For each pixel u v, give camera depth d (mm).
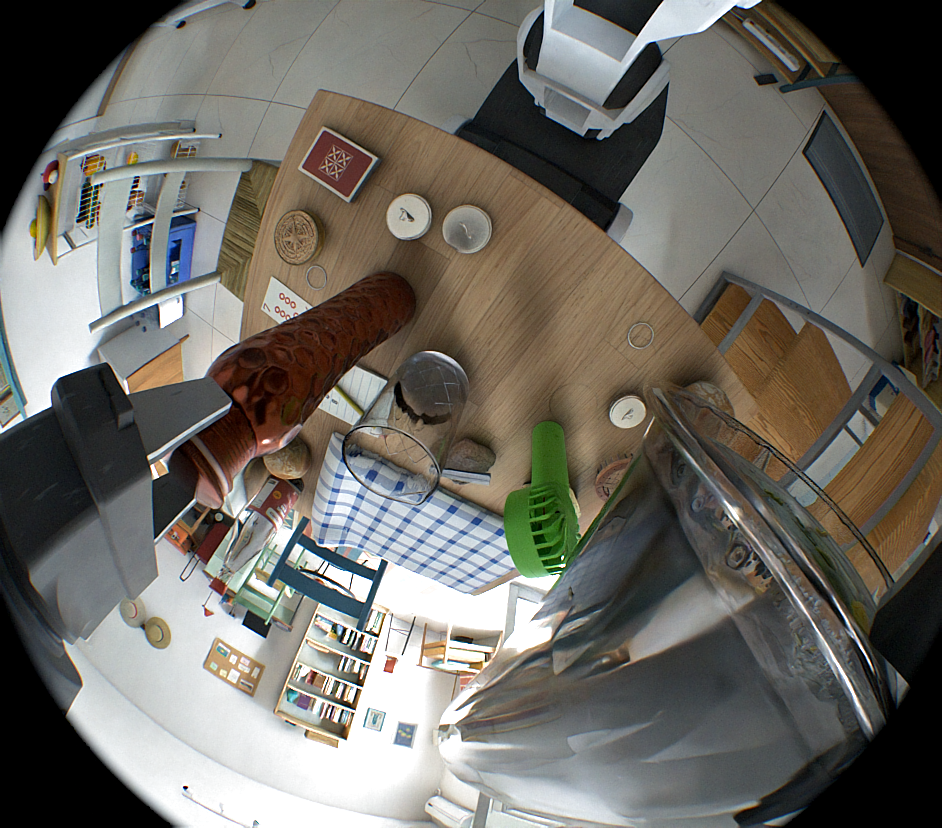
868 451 243
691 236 774
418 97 637
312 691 2156
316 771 1414
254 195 495
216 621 2062
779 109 321
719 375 318
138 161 424
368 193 264
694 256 810
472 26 438
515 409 397
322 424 468
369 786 1527
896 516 134
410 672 2926
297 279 330
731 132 494
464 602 2611
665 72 160
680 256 824
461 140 224
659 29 73
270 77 513
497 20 413
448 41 487
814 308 742
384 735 2152
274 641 2340
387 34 456
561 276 293
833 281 636
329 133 212
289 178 252
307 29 376
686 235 777
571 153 596
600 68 178
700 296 883
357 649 2809
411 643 3223
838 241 526
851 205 383
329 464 483
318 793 1178
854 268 543
